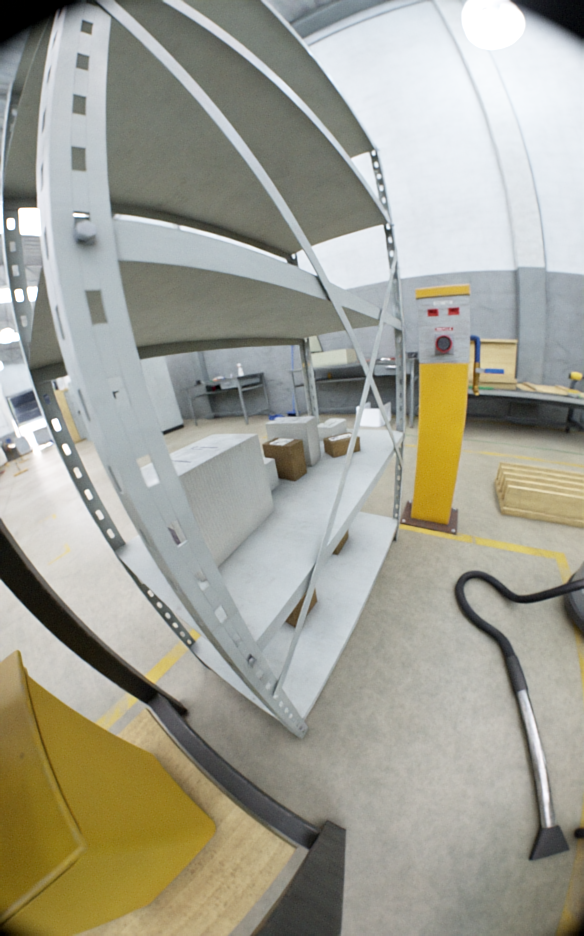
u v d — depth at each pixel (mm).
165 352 490
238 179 323
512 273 1757
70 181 52
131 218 3922
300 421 663
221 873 142
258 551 411
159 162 219
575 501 876
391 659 651
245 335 631
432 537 1100
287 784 386
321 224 561
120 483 130
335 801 339
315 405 1051
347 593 780
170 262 120
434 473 1069
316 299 369
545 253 1420
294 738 491
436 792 307
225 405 5287
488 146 998
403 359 742
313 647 629
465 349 766
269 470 587
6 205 130
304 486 602
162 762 323
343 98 214
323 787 373
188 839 152
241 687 543
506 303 1969
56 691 561
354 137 364
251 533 459
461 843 184
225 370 4792
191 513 169
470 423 2618
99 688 605
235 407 5145
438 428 968
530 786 230
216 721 541
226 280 228
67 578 1146
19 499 2839
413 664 621
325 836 197
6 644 697
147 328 329
